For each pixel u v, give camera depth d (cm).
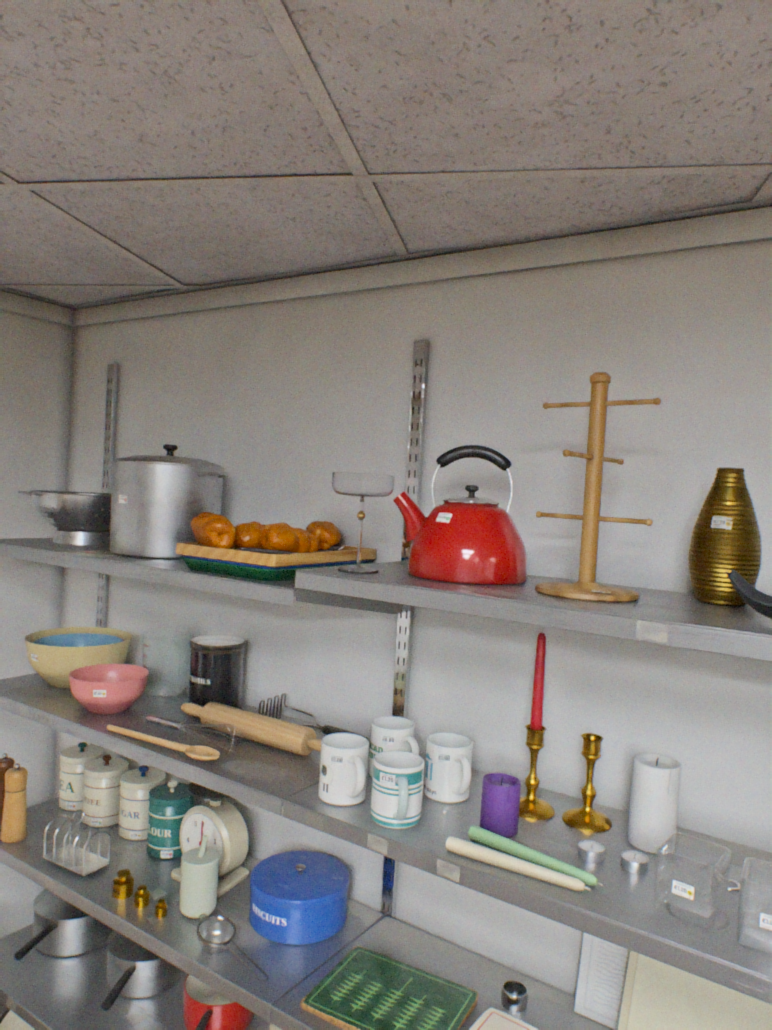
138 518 156.4
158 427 197.0
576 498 133.8
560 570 135.4
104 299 204.7
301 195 124.1
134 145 108.4
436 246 145.2
